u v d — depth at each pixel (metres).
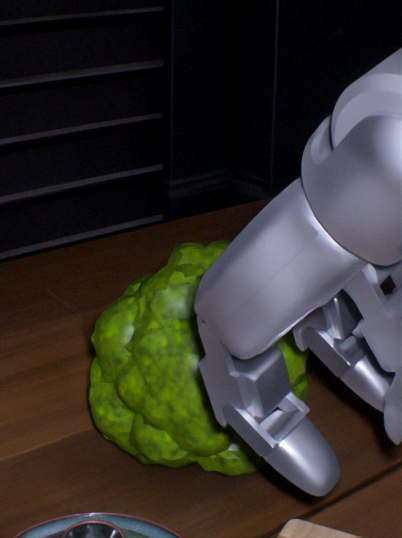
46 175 1.048
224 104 1.135
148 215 1.157
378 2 1.142
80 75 1.020
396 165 0.263
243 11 1.085
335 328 0.407
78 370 0.701
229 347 0.353
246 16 1.083
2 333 0.758
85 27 1.018
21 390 0.670
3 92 0.972
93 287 0.851
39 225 1.063
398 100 0.259
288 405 0.396
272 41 1.058
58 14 0.987
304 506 0.544
